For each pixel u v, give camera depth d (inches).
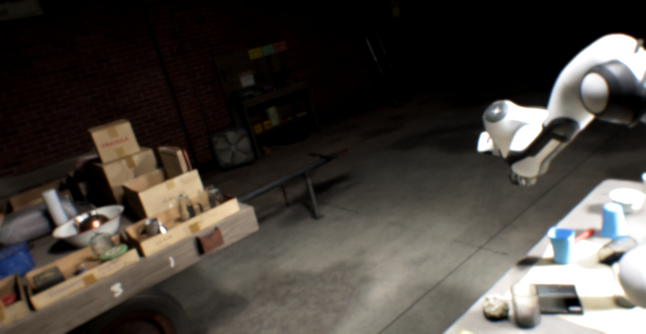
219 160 248.92
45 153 200.32
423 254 113.72
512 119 43.72
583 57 32.88
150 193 90.57
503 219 120.80
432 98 285.68
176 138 236.76
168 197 92.98
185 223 80.38
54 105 200.61
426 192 149.54
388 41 326.84
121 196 103.91
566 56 312.11
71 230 92.78
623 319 41.96
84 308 70.30
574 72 33.71
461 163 166.94
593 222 58.44
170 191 93.12
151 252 76.98
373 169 183.87
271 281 118.91
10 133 191.52
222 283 124.16
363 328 92.44
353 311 98.54
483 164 160.93
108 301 72.44
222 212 84.77
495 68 332.46
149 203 90.64
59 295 68.88
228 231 84.75
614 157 140.91
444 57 370.46
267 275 122.41
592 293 46.15
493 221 121.05
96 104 211.22
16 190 132.28
